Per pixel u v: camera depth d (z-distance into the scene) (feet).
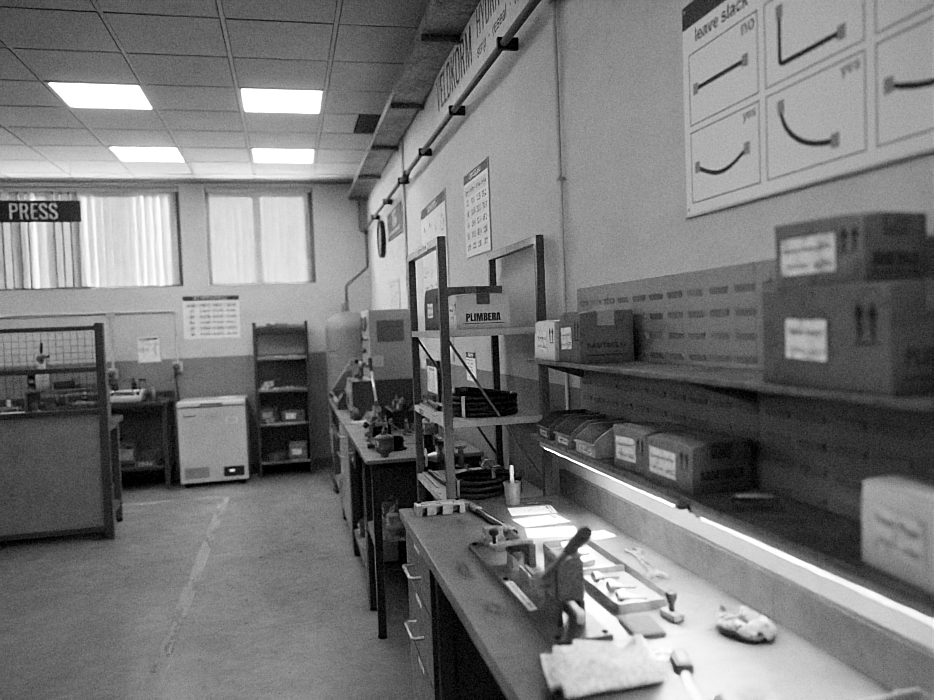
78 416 19.498
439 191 15.676
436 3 11.692
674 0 6.191
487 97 11.785
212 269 28.133
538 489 9.785
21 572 17.128
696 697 4.132
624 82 7.139
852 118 4.311
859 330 3.481
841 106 4.390
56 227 26.748
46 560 17.980
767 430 5.152
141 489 25.944
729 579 5.656
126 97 17.959
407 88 15.756
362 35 14.780
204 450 25.878
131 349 27.272
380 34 14.765
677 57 6.183
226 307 27.933
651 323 6.712
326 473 27.444
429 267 17.031
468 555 6.872
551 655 4.677
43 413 19.278
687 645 4.816
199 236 27.700
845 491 4.455
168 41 14.716
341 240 28.815
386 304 24.797
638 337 6.967
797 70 4.744
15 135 20.993
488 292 10.263
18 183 26.380
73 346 26.857
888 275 3.638
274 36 14.659
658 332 6.593
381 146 20.648
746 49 5.244
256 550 18.045
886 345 3.318
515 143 10.500
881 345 3.348
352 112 19.937
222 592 15.202
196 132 21.307
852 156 4.323
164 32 14.278
